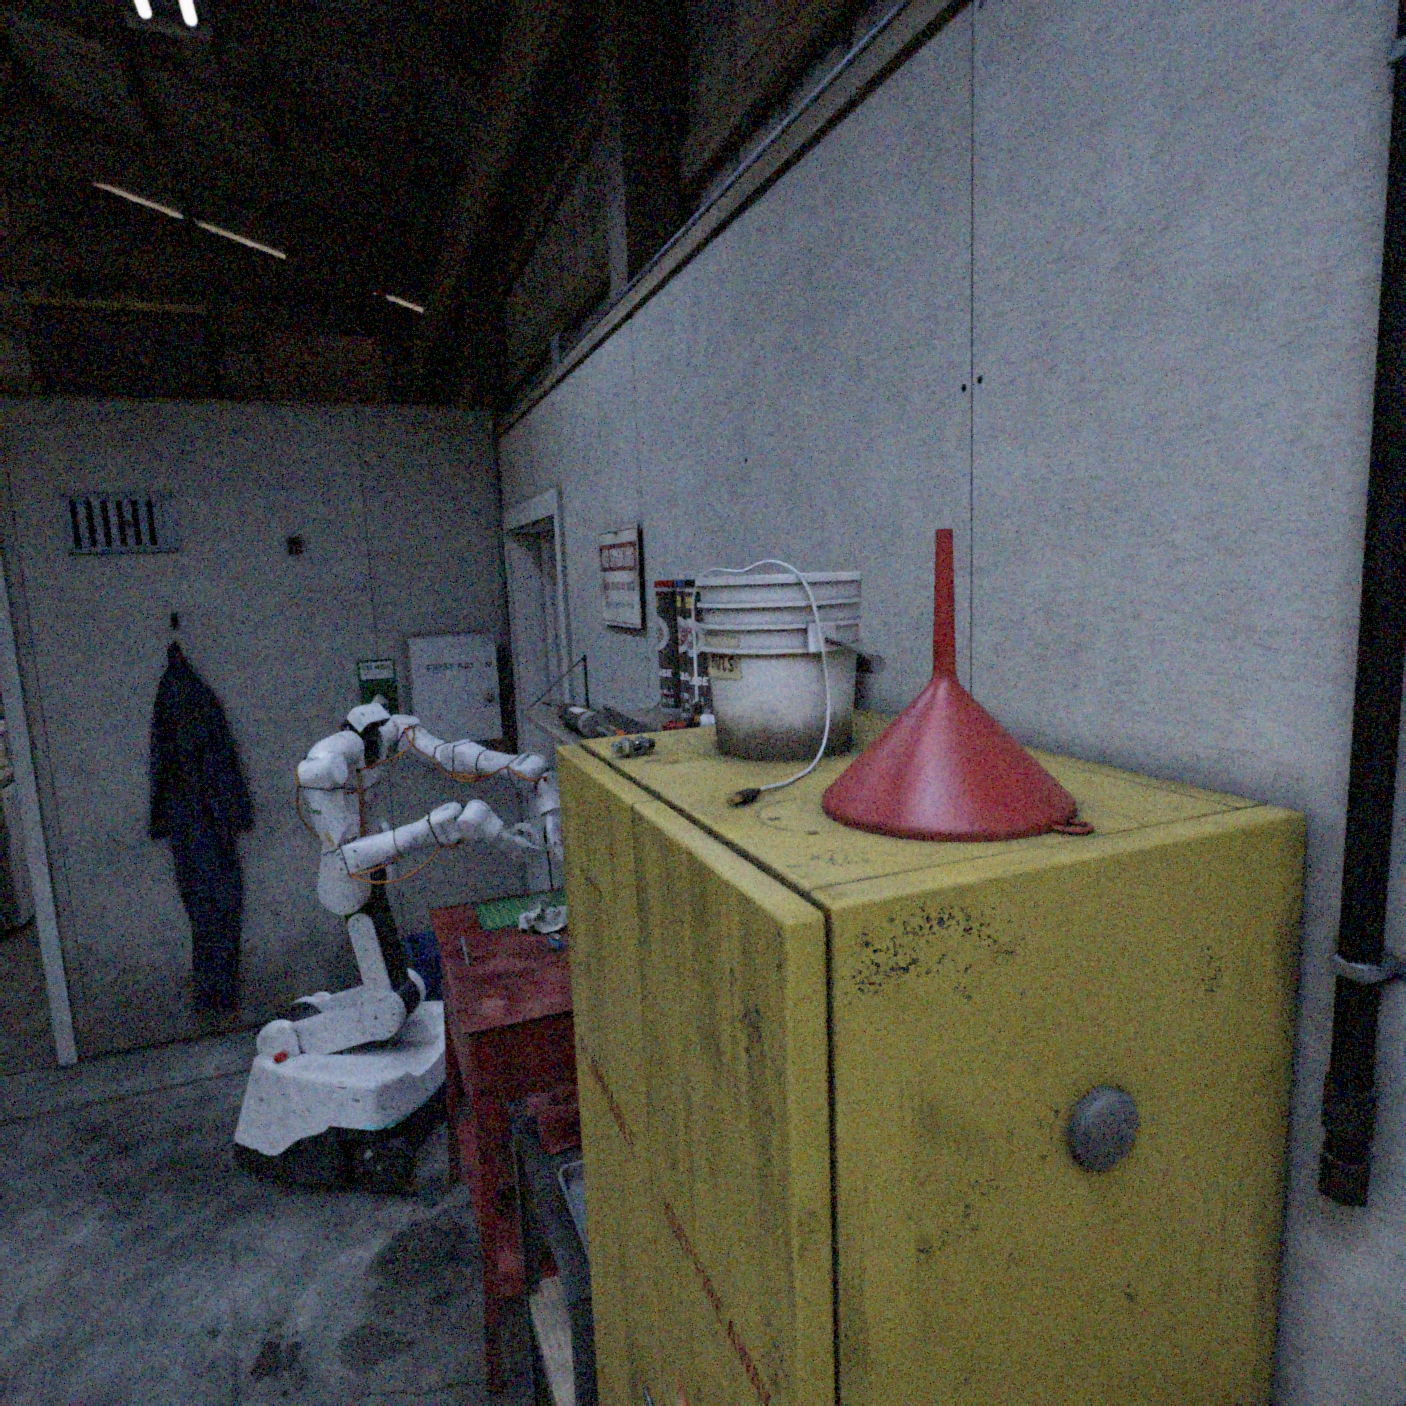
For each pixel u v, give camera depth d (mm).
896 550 1167
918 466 1107
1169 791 756
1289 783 700
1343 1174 650
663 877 733
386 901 2916
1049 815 657
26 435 3303
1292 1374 743
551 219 3413
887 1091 561
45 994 4234
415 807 3979
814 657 912
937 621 710
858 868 593
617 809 847
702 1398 764
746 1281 637
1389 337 574
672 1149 779
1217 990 663
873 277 1159
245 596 3632
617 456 2264
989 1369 623
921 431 1095
